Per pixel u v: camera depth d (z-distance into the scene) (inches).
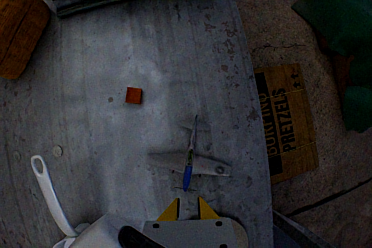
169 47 17.78
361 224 48.58
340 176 49.03
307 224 48.02
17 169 16.71
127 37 17.71
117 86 17.47
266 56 49.82
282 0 51.01
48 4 17.65
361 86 39.62
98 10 17.76
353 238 48.24
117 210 16.93
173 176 17.25
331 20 41.78
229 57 17.92
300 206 48.22
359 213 48.73
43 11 16.03
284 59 49.98
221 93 17.73
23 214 16.46
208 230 7.18
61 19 17.61
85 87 17.37
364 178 49.34
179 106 17.56
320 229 48.06
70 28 17.59
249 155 17.55
